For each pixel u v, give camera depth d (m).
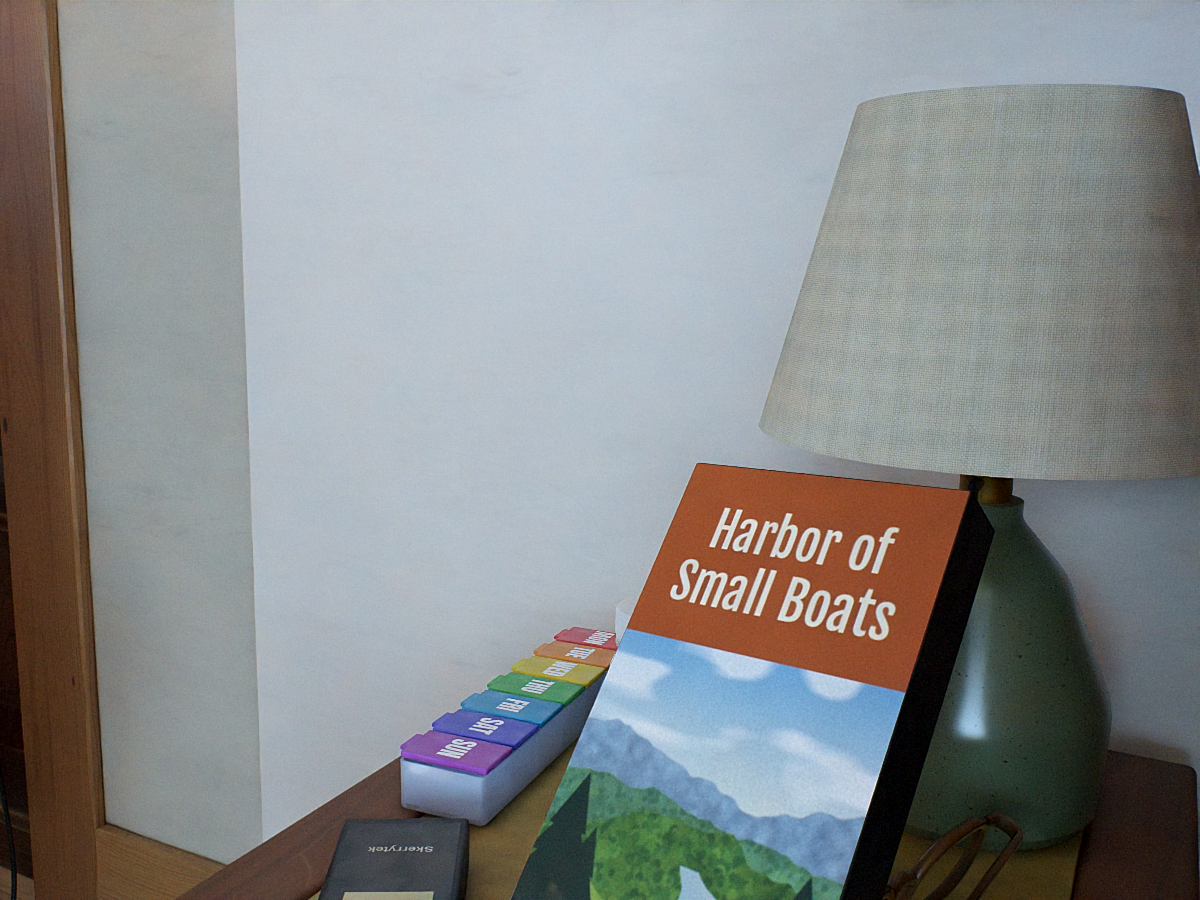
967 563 0.351
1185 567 0.585
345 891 0.385
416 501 0.806
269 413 0.857
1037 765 0.451
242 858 0.445
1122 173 0.398
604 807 0.358
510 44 0.719
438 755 0.480
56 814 1.251
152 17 1.039
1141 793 0.514
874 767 0.319
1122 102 0.400
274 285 0.836
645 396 0.711
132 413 1.128
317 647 0.870
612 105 0.693
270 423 0.858
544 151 0.719
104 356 1.134
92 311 1.132
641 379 0.711
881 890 0.322
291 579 0.872
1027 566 0.467
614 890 0.340
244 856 0.446
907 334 0.412
